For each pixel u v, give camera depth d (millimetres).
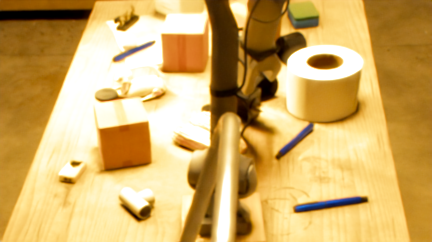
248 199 1540
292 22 2129
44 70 3954
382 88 3526
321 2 2232
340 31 2086
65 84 2003
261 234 1454
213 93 1334
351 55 1758
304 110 1756
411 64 3663
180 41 1942
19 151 3394
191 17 1986
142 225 1532
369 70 1916
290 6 2157
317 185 1582
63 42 4180
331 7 2201
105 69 2047
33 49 4146
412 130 3250
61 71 3931
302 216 1511
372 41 3870
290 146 1680
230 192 852
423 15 4024
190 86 1939
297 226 1489
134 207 1538
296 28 2115
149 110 1868
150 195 1558
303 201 1546
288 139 1720
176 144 1745
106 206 1590
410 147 3159
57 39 4214
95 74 2030
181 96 1906
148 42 2116
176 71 1998
